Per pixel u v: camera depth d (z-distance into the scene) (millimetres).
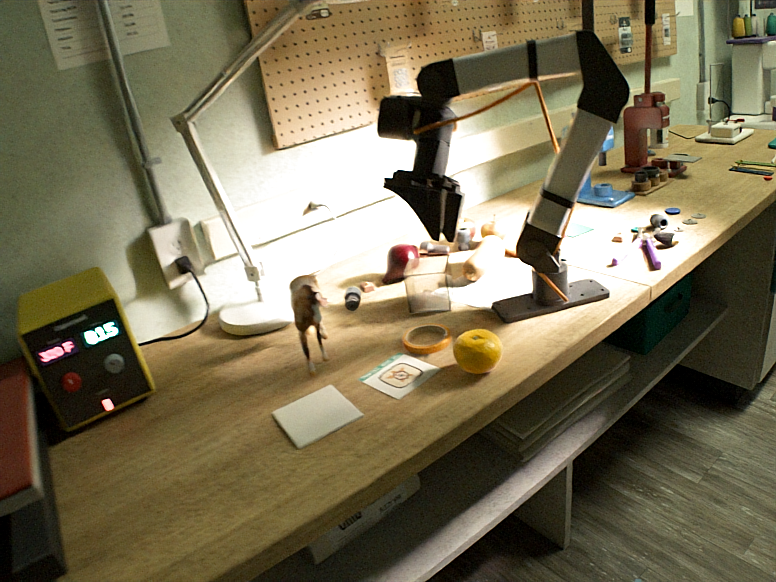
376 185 1254
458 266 1121
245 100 1061
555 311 871
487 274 1056
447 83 770
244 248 1021
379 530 1103
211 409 793
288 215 1142
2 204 848
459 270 1101
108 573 525
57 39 831
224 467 664
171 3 926
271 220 1122
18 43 797
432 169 804
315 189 1164
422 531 1079
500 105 1475
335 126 1162
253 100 1070
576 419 1269
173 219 1036
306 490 604
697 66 2117
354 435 681
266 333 997
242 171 1097
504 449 1244
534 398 1276
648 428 1722
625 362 1362
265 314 1017
